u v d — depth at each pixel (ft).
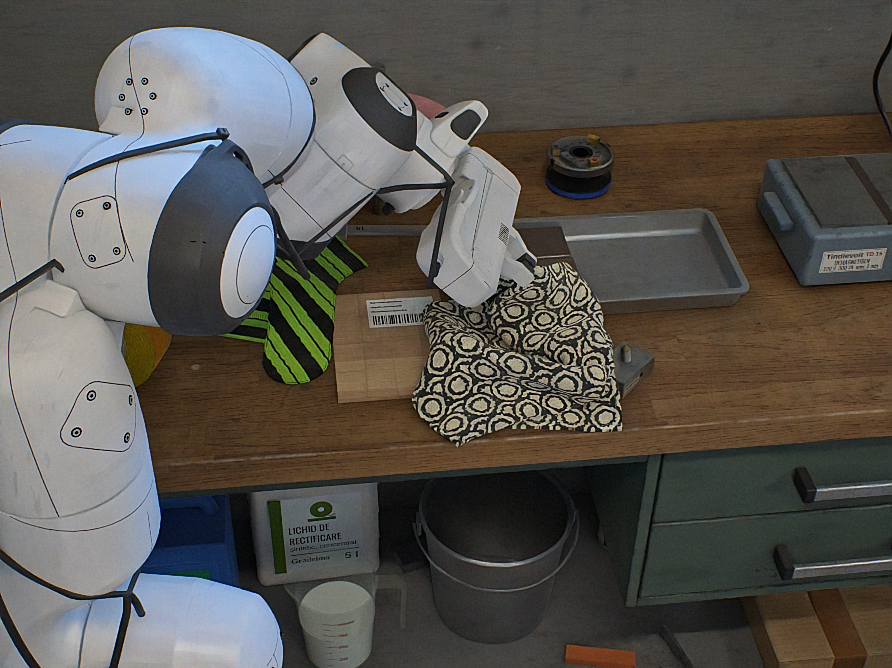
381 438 4.302
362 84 3.688
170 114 2.645
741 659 6.228
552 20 5.611
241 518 7.312
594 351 4.395
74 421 2.462
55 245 2.478
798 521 4.921
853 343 4.727
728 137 5.839
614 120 5.969
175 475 4.225
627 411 4.424
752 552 5.004
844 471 4.774
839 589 6.322
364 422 4.360
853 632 6.118
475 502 6.476
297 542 6.317
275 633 3.053
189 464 4.203
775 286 4.985
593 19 5.633
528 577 5.927
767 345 4.710
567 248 4.992
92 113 5.615
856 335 4.763
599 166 5.344
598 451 4.402
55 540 2.598
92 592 2.715
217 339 4.682
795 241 4.965
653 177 5.570
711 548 4.957
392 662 6.179
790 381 4.559
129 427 2.591
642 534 4.855
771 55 5.857
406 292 4.891
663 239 5.192
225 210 2.454
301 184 3.708
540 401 4.378
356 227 5.213
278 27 5.472
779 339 4.738
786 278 5.026
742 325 4.797
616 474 5.100
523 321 4.512
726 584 5.109
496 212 4.270
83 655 2.917
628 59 5.778
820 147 5.786
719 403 4.464
